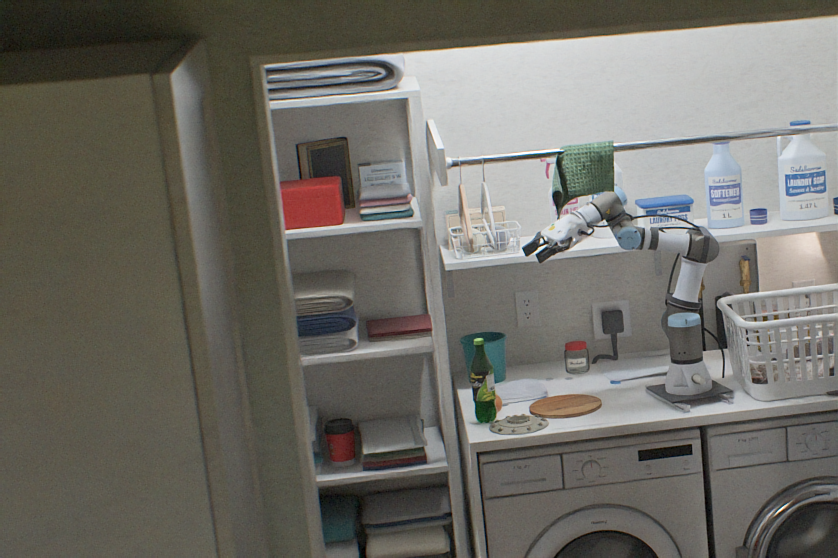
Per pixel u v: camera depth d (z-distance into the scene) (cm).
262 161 238.5
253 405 245.8
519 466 485.2
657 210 521.2
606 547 539.5
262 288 242.4
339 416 541.3
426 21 238.1
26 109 183.3
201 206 210.8
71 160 185.2
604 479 490.3
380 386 541.4
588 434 479.7
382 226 490.6
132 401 192.0
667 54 533.6
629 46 531.1
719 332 551.0
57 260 187.3
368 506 530.8
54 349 189.3
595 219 493.3
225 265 232.6
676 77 535.6
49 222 186.3
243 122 237.0
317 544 251.7
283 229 246.4
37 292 187.7
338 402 540.3
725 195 526.3
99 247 187.7
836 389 495.0
